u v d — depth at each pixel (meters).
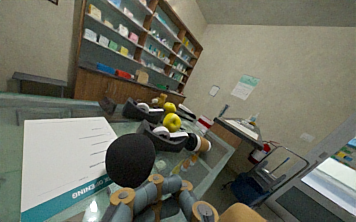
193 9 2.121
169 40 2.122
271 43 1.778
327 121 1.380
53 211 0.126
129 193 0.066
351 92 1.277
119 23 1.493
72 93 1.416
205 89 2.526
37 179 0.144
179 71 2.610
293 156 1.560
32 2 1.016
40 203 0.127
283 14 1.529
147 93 1.955
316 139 1.431
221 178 1.832
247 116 1.953
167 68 2.319
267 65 1.799
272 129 1.722
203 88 2.562
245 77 2.001
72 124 0.251
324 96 1.404
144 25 1.650
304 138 1.492
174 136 0.317
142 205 0.067
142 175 0.161
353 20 1.228
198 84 2.657
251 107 1.919
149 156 0.169
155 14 1.614
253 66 1.927
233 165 2.067
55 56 1.287
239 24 2.099
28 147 0.172
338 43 1.352
